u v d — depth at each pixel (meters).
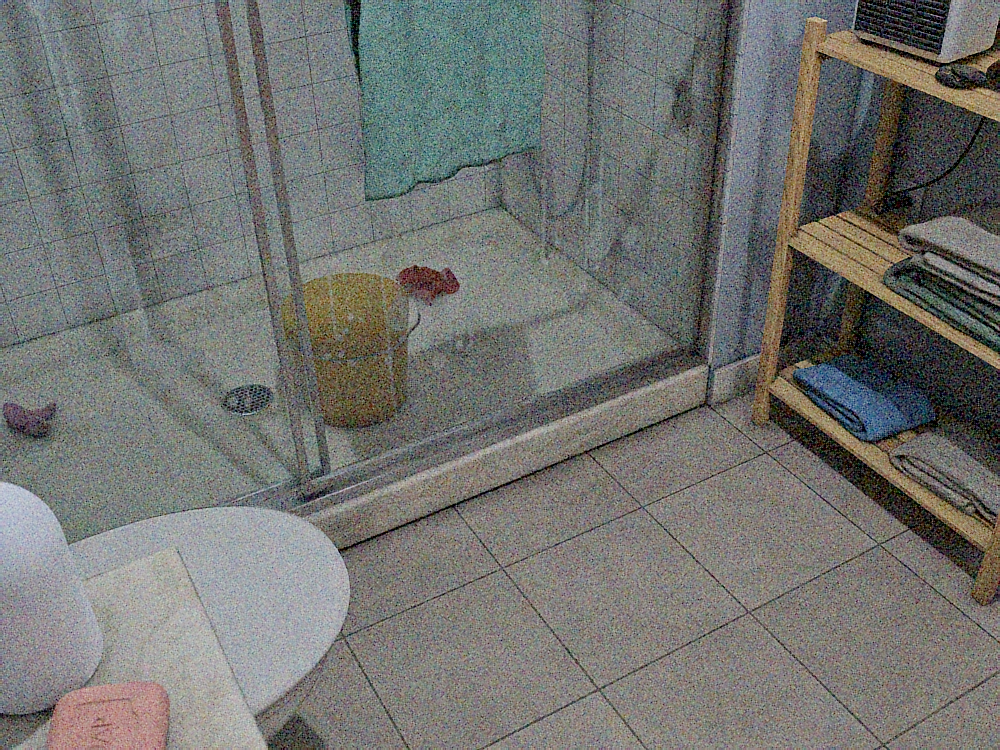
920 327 2.020
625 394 2.084
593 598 1.786
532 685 1.642
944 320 1.654
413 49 1.416
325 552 1.278
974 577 1.796
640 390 2.095
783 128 1.918
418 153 1.510
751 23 1.753
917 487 1.827
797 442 2.109
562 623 1.743
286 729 1.587
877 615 1.735
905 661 1.655
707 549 1.873
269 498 1.860
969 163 1.801
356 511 1.860
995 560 1.686
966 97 1.480
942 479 1.797
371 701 1.625
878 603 1.756
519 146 1.578
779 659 1.668
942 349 1.988
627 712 1.595
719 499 1.979
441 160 1.514
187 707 0.593
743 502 1.970
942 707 1.581
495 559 1.869
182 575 0.678
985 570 1.712
